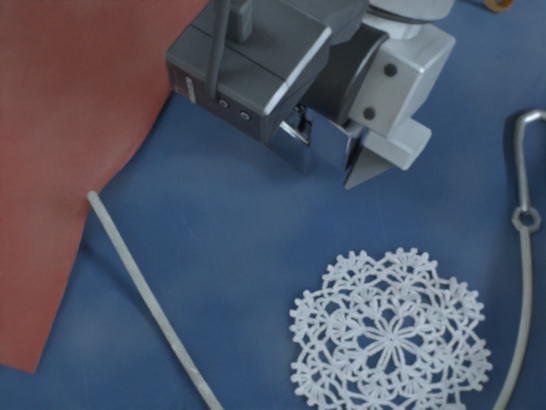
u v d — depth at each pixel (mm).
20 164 435
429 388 386
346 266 413
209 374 387
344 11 294
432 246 422
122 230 420
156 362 389
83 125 447
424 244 423
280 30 258
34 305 396
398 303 406
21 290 400
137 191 431
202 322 399
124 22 482
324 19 272
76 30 479
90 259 412
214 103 259
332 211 430
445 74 474
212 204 429
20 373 383
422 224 428
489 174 444
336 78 334
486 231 427
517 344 395
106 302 402
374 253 419
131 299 403
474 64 478
